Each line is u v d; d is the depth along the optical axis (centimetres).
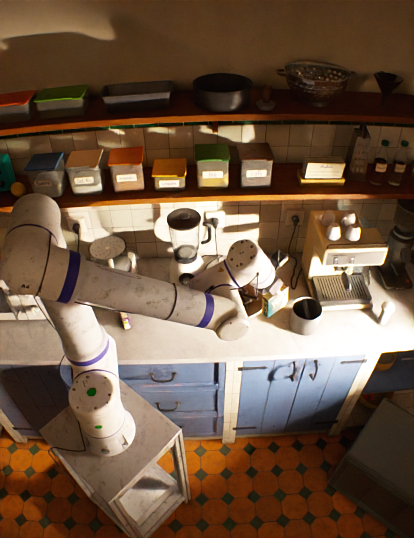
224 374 181.9
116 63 147.9
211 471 220.4
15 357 170.2
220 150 158.9
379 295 190.9
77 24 137.0
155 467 208.3
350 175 167.1
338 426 223.8
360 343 171.4
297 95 143.0
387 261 194.1
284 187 164.1
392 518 185.1
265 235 206.0
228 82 150.1
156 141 170.6
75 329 124.6
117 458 141.0
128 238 205.4
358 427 232.9
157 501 188.0
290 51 145.9
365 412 231.5
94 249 181.8
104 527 197.9
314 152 175.1
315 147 173.5
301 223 199.6
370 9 134.0
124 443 144.2
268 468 220.4
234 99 136.1
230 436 226.0
